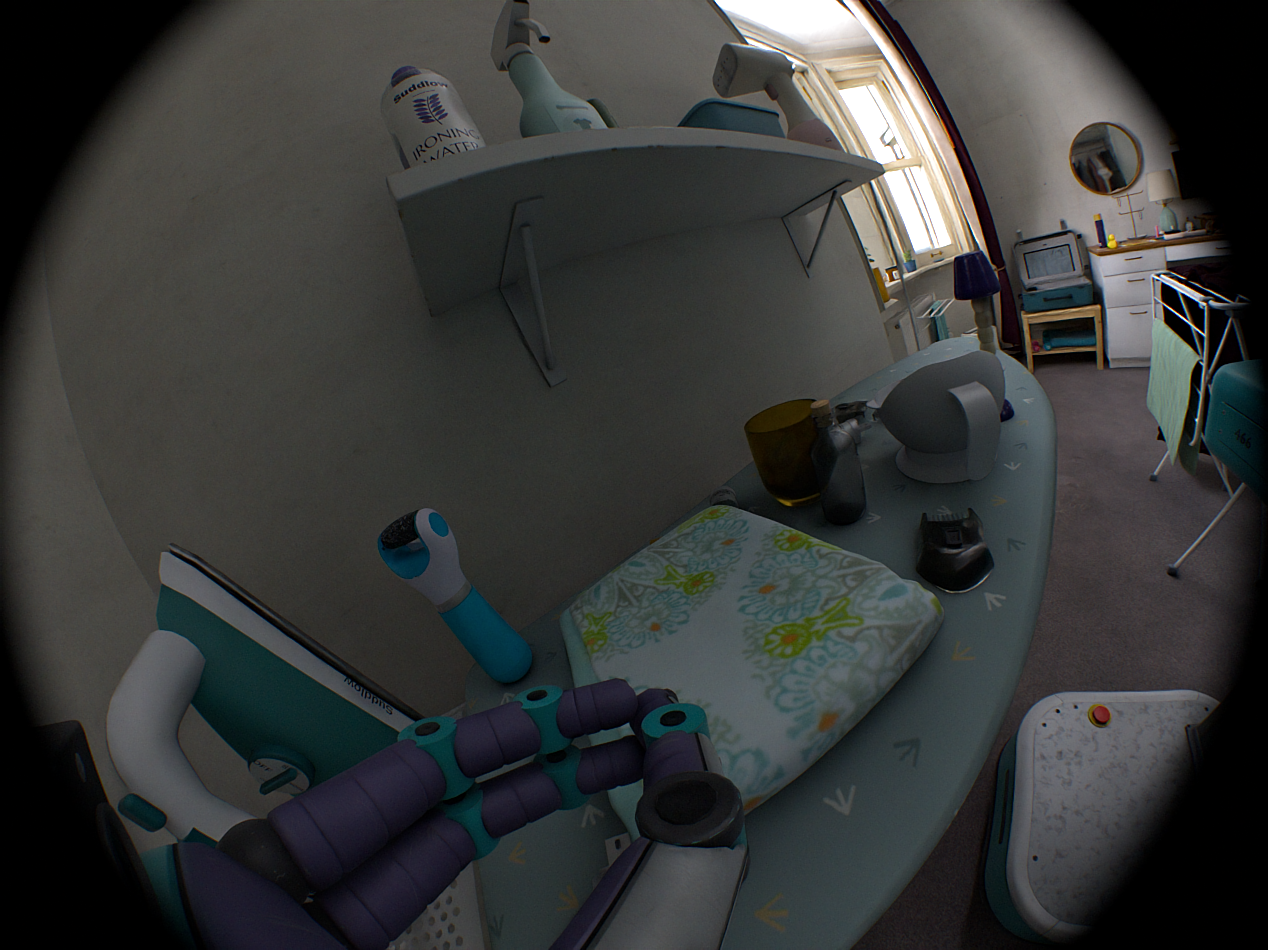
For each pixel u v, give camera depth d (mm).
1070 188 703
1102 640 337
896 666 107
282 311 221
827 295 552
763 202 378
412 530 210
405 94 155
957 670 104
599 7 291
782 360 501
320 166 204
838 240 571
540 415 354
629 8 312
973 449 160
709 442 450
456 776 51
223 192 154
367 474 283
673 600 218
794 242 500
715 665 147
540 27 158
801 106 323
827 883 63
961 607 128
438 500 317
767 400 491
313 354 244
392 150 237
